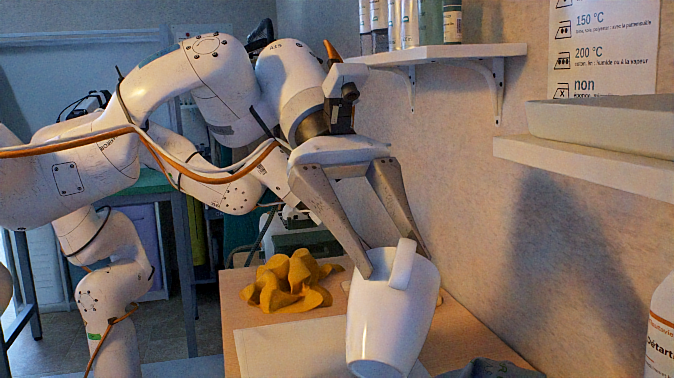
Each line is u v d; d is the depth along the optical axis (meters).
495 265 1.030
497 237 1.014
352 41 1.881
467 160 1.107
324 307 1.176
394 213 0.541
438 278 0.504
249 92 0.609
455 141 1.154
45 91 2.857
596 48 0.705
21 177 0.560
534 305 0.910
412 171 1.422
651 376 0.560
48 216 0.603
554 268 0.845
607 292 0.730
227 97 0.593
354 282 0.498
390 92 1.537
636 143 0.361
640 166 0.335
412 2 1.040
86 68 2.883
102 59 2.893
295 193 0.532
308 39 2.666
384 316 0.458
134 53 2.925
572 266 0.800
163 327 3.148
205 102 0.599
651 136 0.347
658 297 0.546
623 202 0.686
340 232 0.499
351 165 0.564
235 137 0.643
